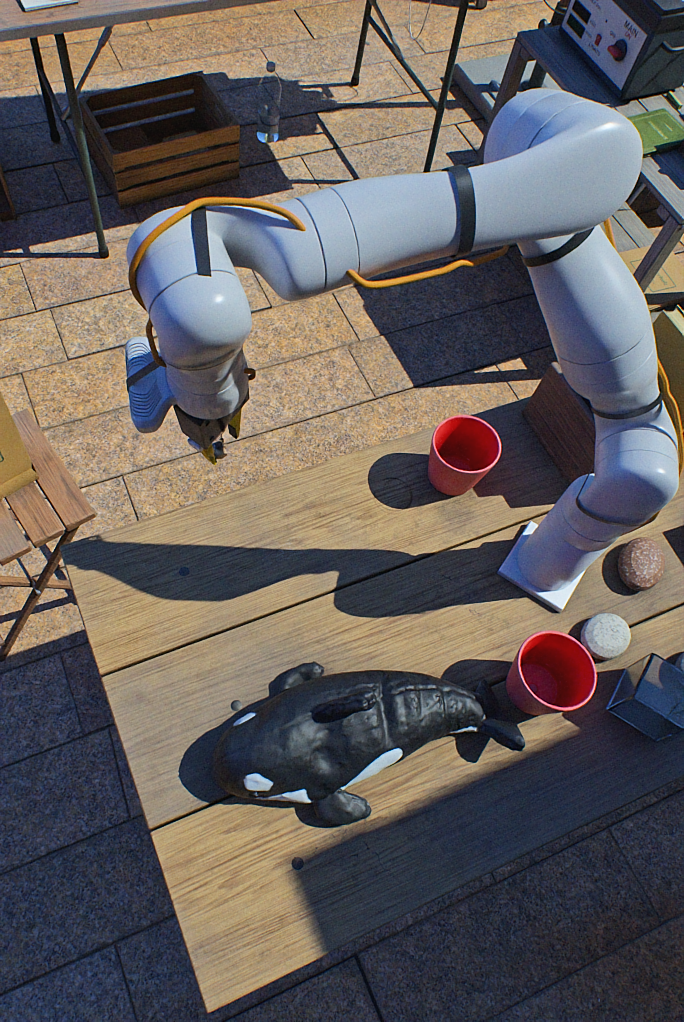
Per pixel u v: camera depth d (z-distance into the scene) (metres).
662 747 1.047
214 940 0.894
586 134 0.535
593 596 1.146
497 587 1.139
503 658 1.087
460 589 1.132
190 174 2.527
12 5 1.745
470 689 1.062
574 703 0.981
